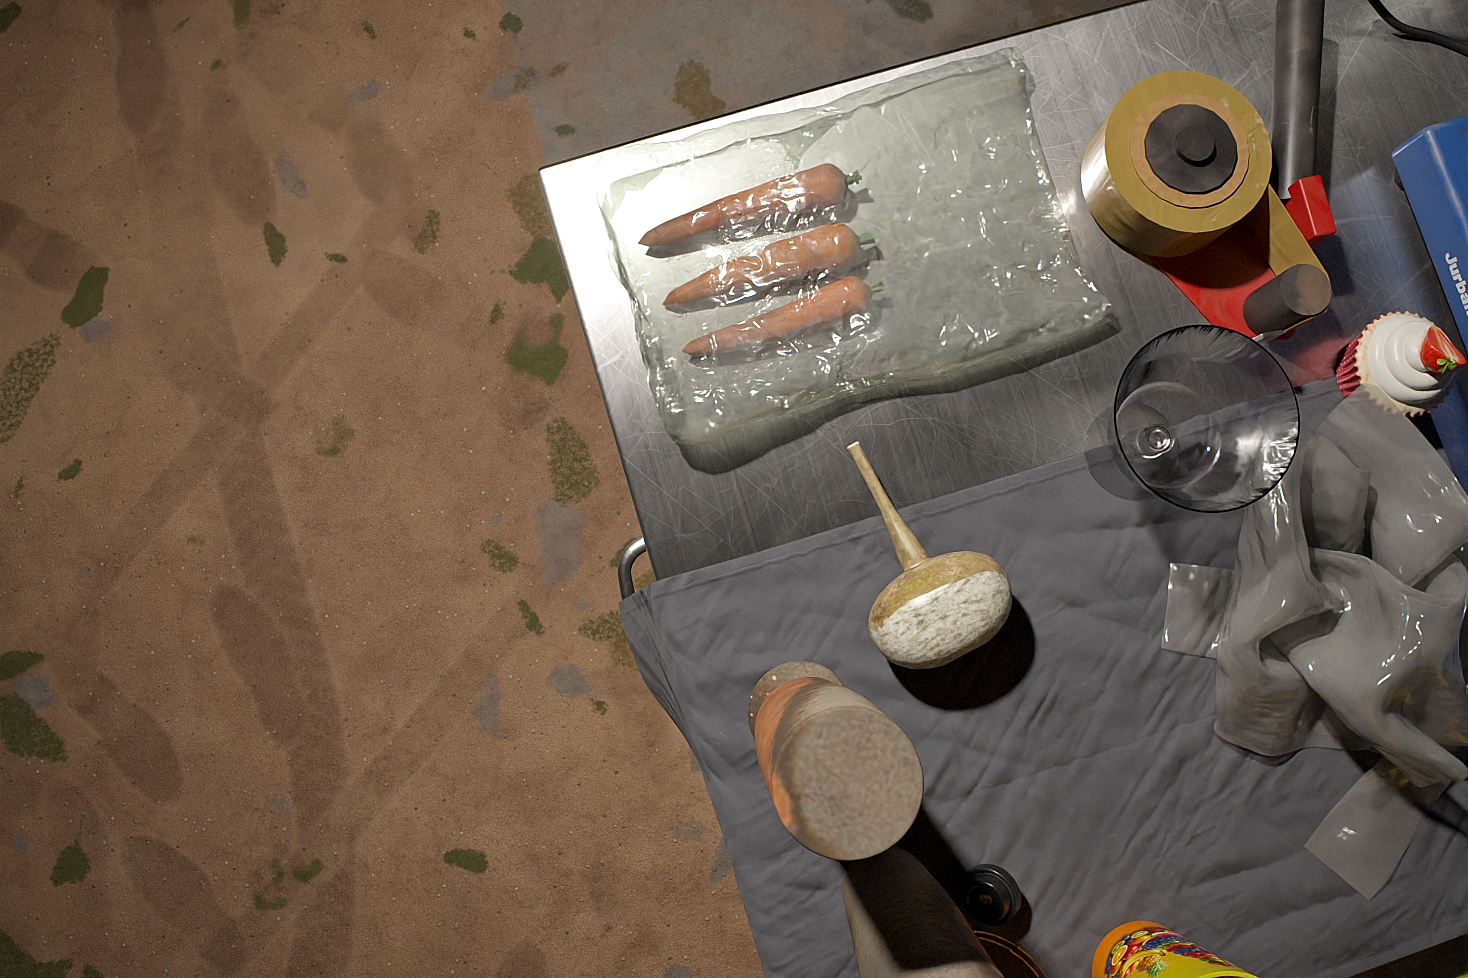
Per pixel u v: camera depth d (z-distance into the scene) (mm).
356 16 1604
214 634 1502
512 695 1491
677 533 694
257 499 1523
